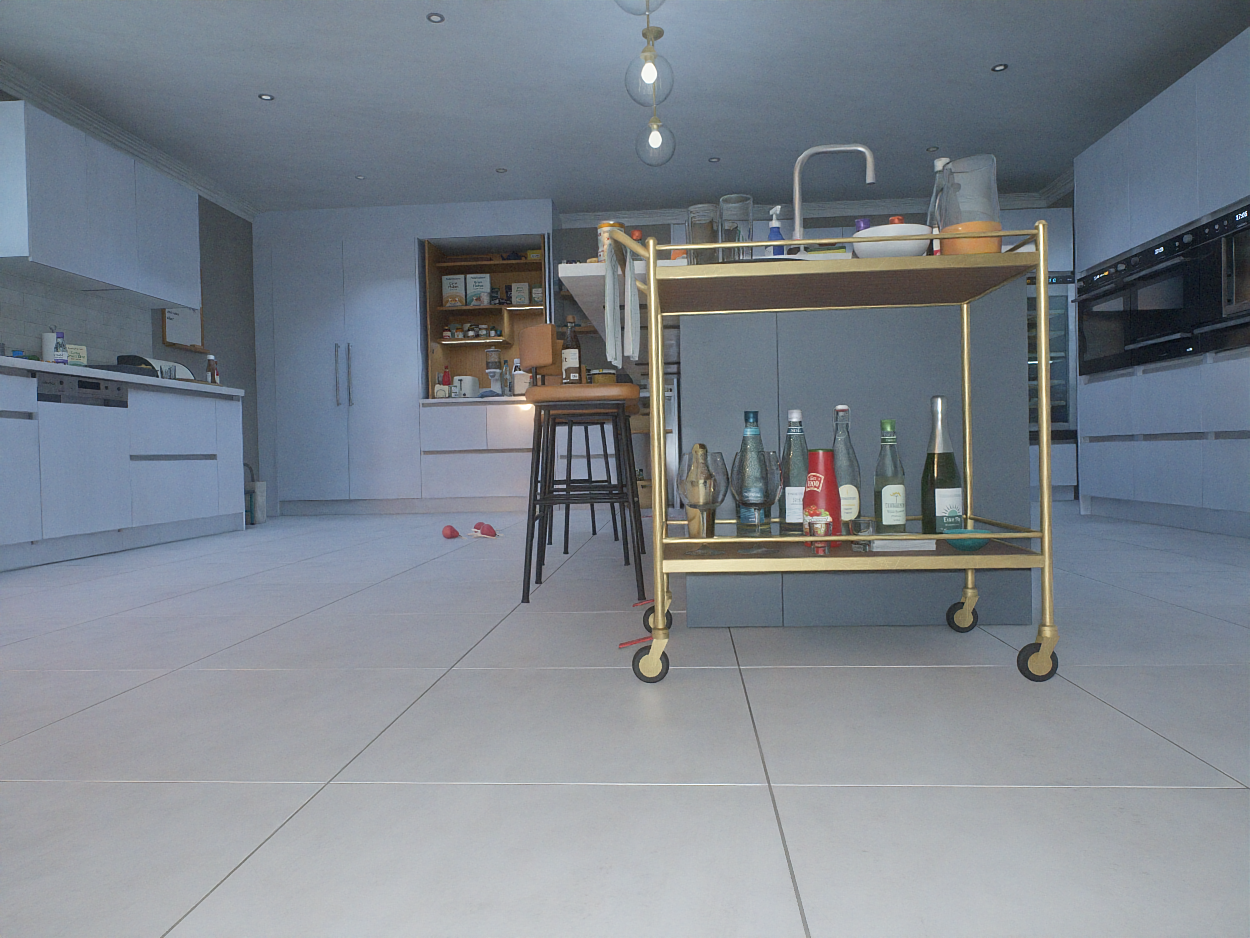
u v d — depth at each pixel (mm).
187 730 1377
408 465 6612
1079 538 3819
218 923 798
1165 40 4194
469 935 768
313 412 6663
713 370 2064
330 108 4767
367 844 954
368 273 6612
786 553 1658
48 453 3718
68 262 4208
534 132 5194
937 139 5476
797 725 1329
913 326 2027
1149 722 1304
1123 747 1200
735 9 3802
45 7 3648
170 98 4587
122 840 979
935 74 4516
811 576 2055
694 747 1242
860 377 2039
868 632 1985
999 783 1083
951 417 2024
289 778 1158
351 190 6228
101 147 4468
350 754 1247
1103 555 3229
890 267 1545
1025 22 3982
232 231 6413
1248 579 2601
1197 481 3917
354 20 3818
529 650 1884
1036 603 2294
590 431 6502
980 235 1534
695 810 1024
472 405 6615
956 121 5179
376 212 6630
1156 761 1145
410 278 6587
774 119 5079
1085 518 4811
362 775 1163
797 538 1567
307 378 6662
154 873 898
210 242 6108
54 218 4120
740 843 935
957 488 1836
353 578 3092
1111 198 4636
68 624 2326
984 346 2016
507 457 6553
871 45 4173
